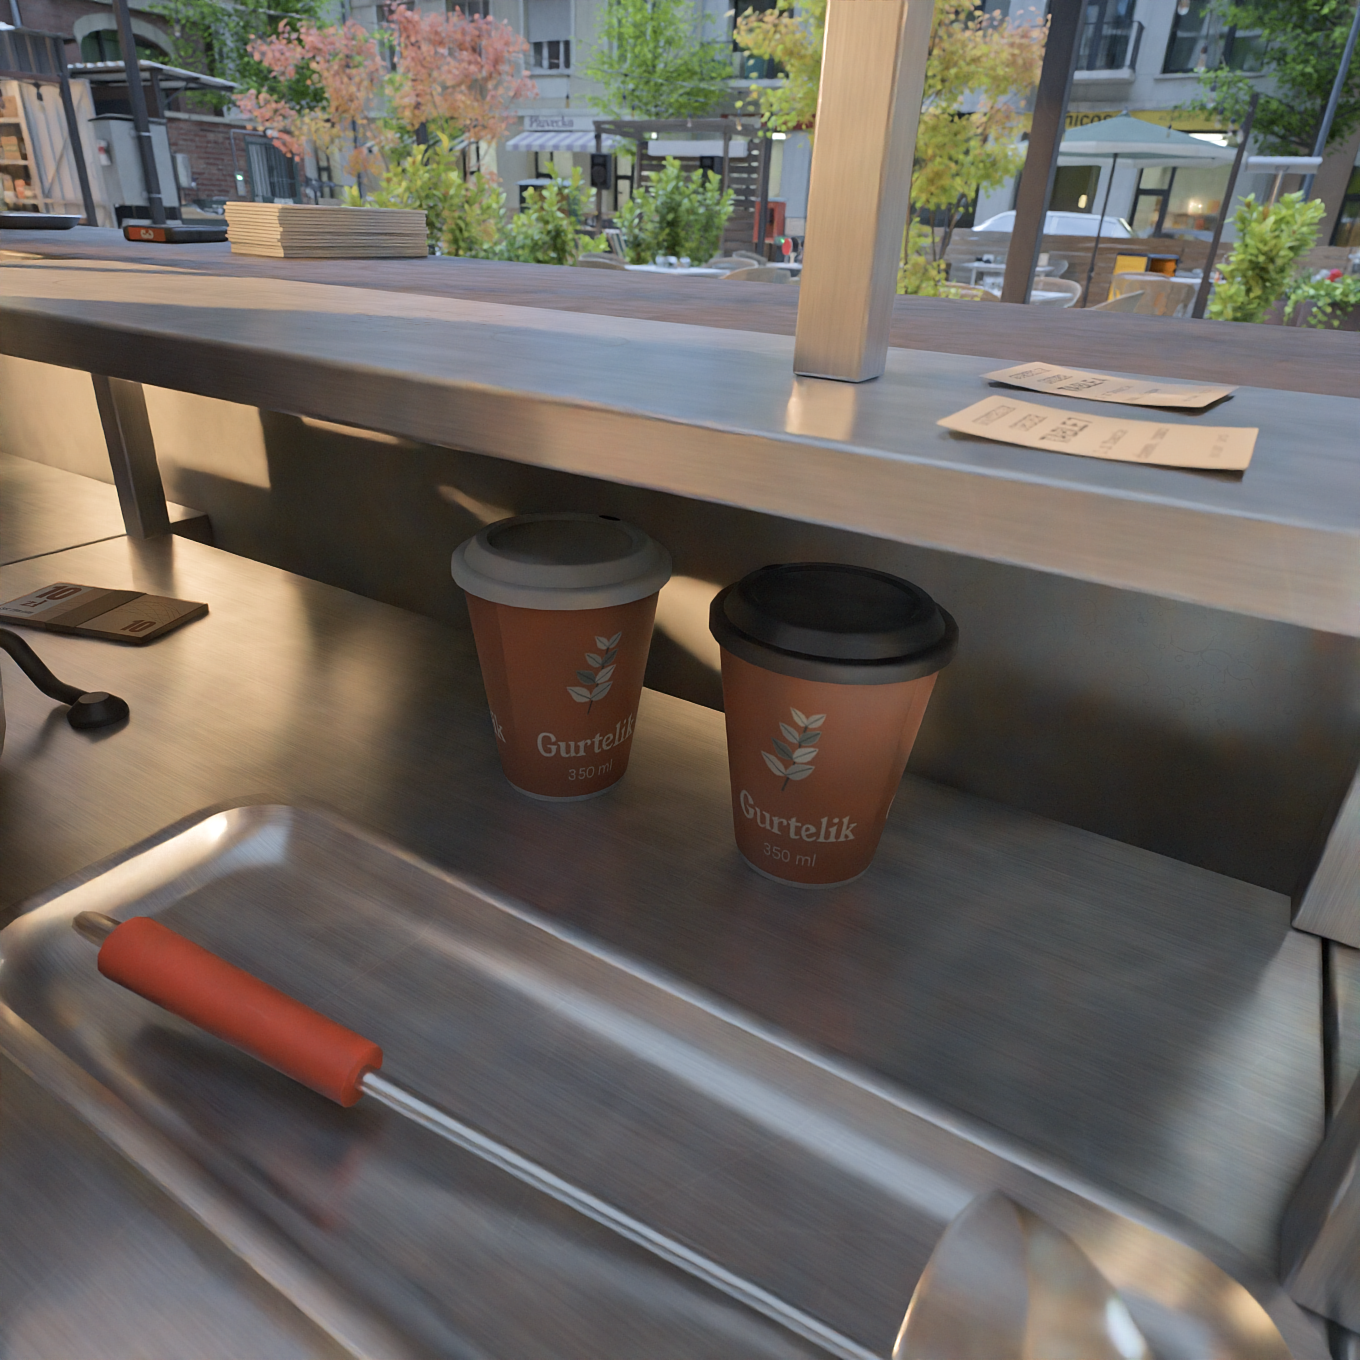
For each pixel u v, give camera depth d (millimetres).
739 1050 293
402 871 360
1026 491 205
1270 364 423
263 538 784
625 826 423
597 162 15345
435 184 5856
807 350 310
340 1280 219
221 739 475
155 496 734
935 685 509
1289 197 6652
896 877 398
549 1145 273
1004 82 4904
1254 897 397
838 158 284
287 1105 281
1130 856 419
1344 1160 227
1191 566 194
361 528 713
